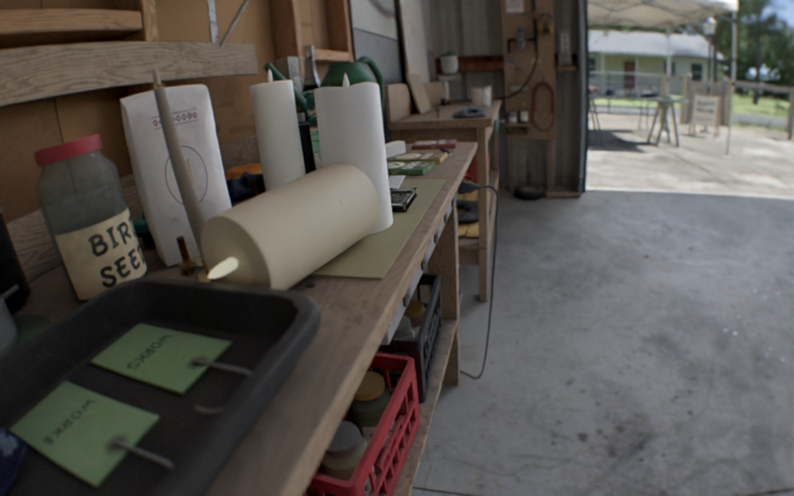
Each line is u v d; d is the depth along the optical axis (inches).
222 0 35.70
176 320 12.02
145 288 12.13
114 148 26.02
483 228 69.24
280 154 24.69
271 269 11.64
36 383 8.38
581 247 94.17
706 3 163.82
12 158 17.90
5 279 12.70
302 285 14.54
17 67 14.56
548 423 46.13
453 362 53.17
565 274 82.26
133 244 14.85
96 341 10.66
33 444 6.67
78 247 12.63
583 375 53.37
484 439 45.15
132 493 6.10
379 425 25.15
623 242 94.67
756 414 39.31
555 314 68.84
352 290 13.93
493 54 133.19
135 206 24.14
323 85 37.57
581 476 37.98
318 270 15.40
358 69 37.27
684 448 38.08
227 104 38.99
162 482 5.02
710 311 62.52
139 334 11.39
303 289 14.24
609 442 41.60
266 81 45.49
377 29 71.64
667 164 175.71
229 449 6.21
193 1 31.77
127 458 6.93
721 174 154.67
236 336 11.27
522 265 88.09
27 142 18.83
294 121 24.82
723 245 87.05
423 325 35.96
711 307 63.60
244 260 12.07
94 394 8.60
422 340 34.78
